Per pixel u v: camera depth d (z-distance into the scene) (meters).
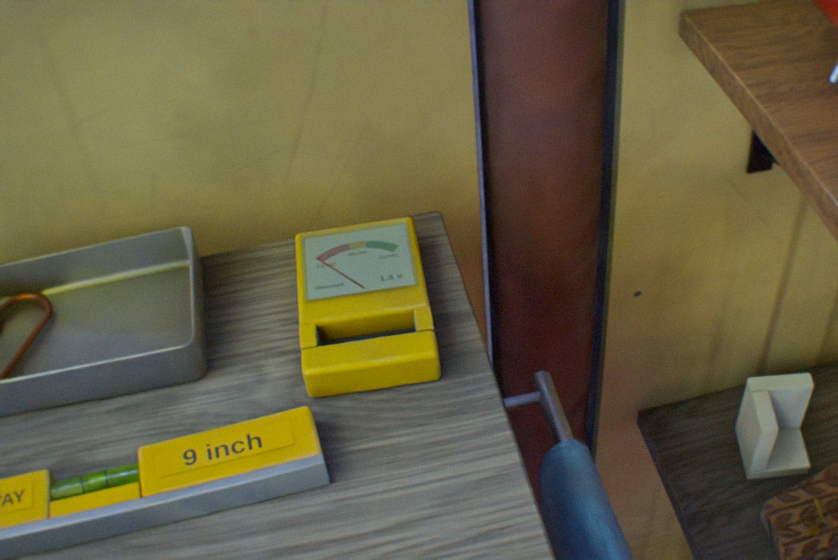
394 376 0.496
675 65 0.639
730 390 0.905
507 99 0.621
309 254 0.550
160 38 0.551
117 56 0.552
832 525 0.757
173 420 0.498
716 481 0.833
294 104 0.602
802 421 0.869
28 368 0.530
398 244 0.550
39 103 0.560
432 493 0.455
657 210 0.729
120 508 0.438
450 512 0.446
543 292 0.732
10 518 0.437
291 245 0.590
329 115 0.614
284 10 0.556
